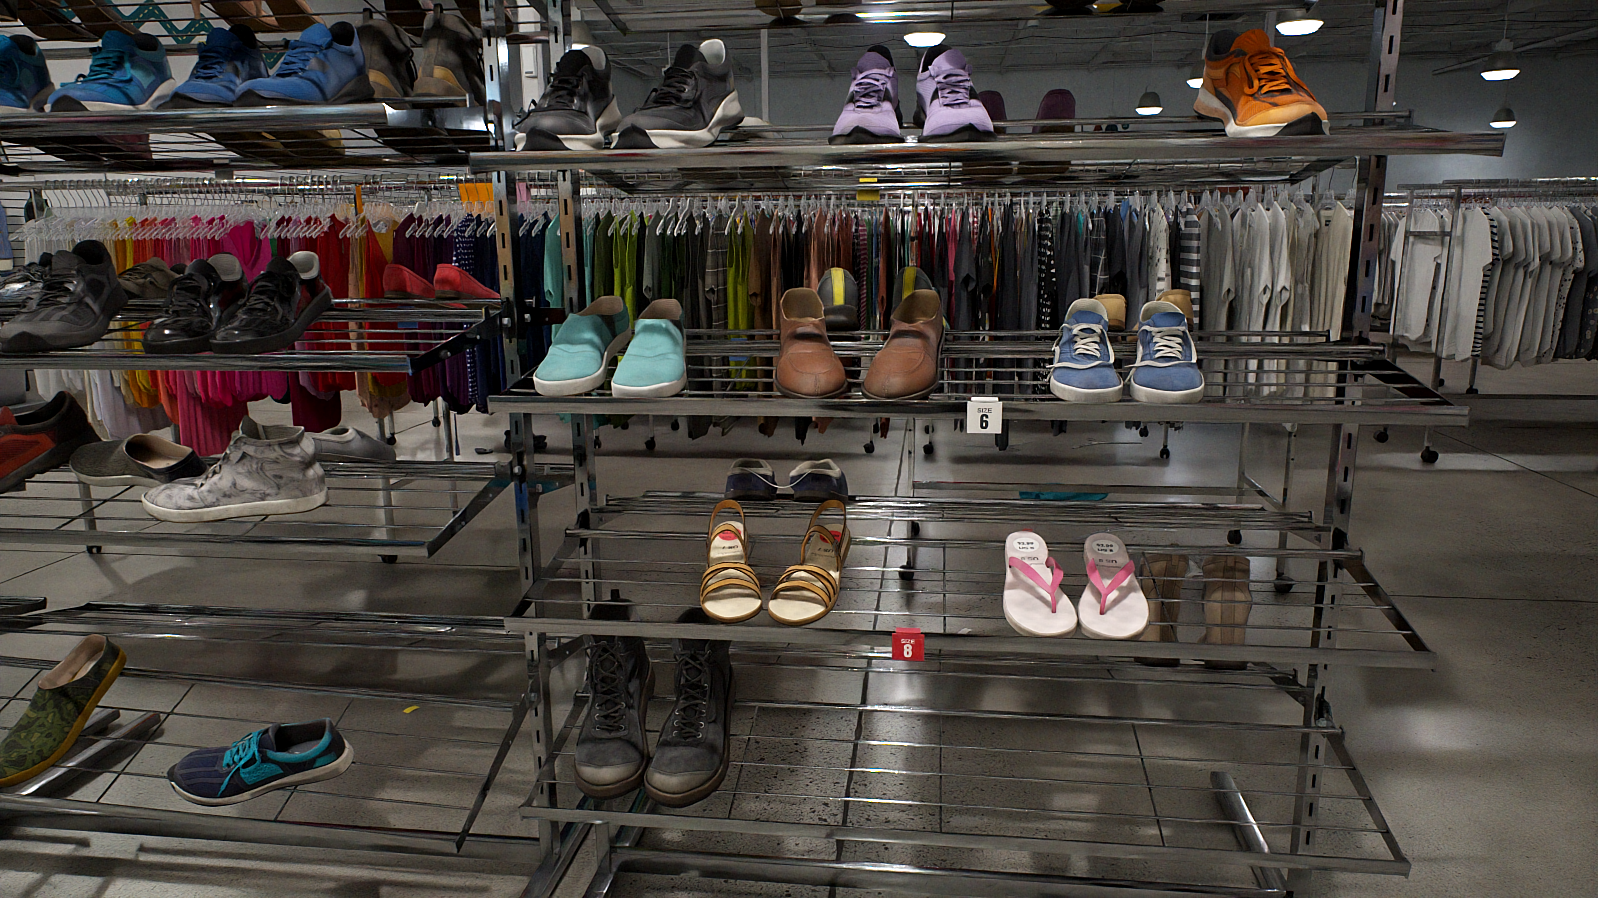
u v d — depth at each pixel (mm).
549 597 3381
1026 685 2695
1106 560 1465
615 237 3284
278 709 2601
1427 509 4319
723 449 5644
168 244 3454
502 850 1890
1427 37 24377
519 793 2200
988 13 1807
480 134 1828
